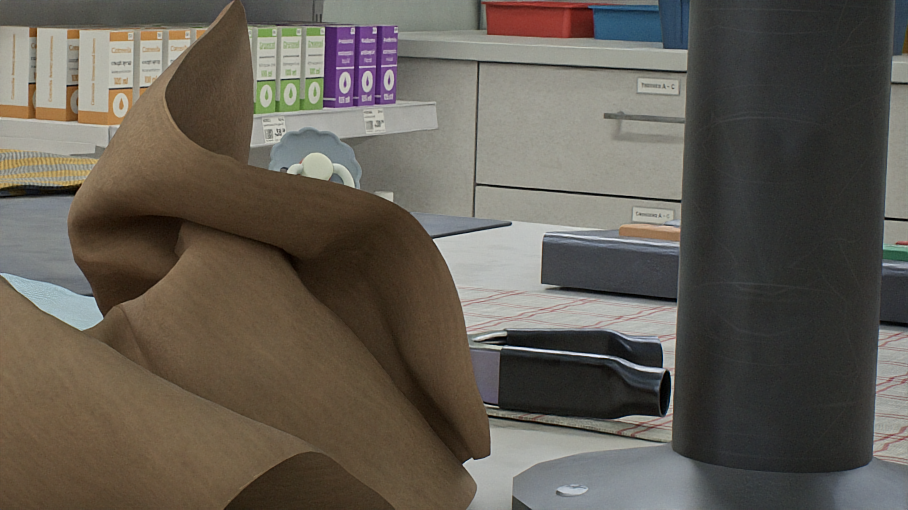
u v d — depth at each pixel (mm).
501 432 609
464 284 876
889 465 511
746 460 494
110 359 459
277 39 3636
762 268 490
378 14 4441
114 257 525
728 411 495
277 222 505
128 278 529
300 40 3673
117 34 3285
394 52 3916
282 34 3632
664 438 601
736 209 492
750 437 493
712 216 496
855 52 487
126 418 451
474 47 4050
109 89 3280
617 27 4296
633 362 660
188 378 499
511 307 821
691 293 502
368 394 509
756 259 490
